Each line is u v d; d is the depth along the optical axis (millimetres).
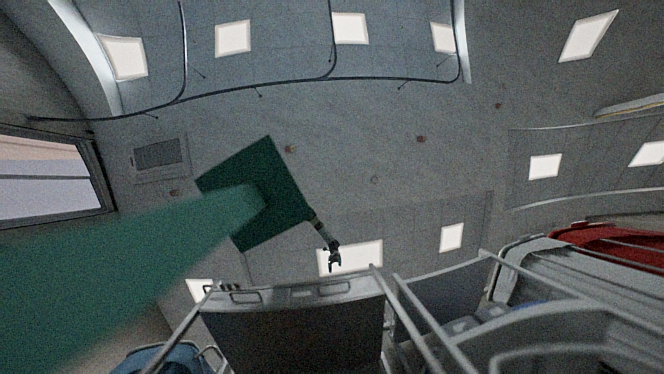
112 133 1672
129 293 101
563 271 537
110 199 1772
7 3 1438
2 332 72
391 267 2600
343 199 2158
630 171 2896
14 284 76
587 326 370
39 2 1441
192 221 217
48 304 78
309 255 2414
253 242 600
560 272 536
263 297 563
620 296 459
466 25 1881
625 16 2102
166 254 153
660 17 2159
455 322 406
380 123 2034
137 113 1457
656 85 2373
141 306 104
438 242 2618
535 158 2589
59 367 76
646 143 2779
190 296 2200
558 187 2805
